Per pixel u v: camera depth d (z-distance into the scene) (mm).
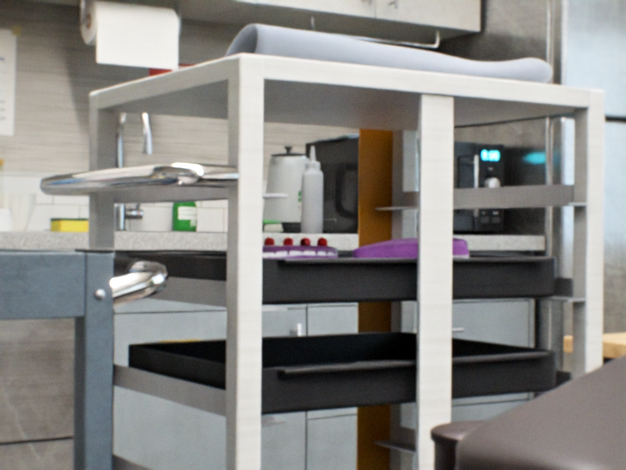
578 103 1299
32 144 3213
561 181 3341
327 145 3417
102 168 1369
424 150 1193
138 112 1401
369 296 1194
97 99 1365
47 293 932
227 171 1070
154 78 1233
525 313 3394
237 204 1076
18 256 919
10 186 3173
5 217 2578
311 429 3010
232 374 1083
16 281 918
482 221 3425
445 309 1209
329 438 3040
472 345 1459
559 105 1290
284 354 1485
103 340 957
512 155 3513
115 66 3340
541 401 634
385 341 1568
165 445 2794
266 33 1136
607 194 3428
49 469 2623
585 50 3377
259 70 1084
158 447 2784
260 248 1086
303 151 3674
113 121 1376
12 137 3184
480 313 3304
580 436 571
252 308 1082
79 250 959
